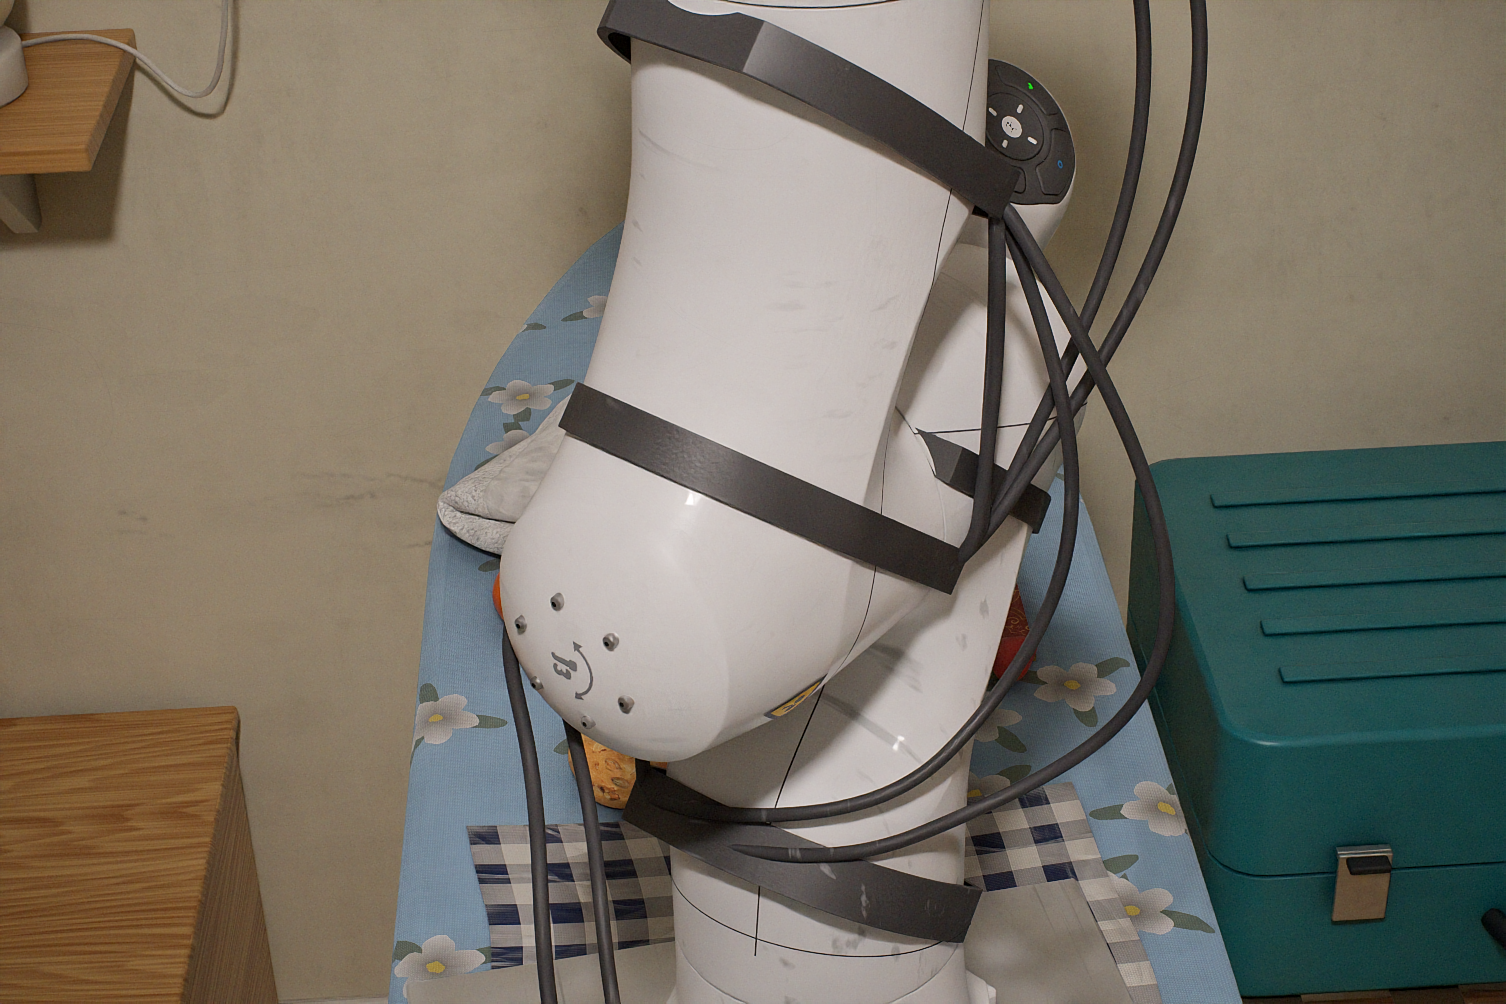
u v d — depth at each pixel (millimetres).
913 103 753
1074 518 863
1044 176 1088
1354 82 1940
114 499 2069
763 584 787
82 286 1968
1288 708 1682
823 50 735
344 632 2149
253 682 2171
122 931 1916
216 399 2027
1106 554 2152
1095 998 1144
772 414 783
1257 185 1980
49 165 1690
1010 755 1318
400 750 2217
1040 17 1898
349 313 1994
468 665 1399
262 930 2270
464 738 1343
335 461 2062
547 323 1733
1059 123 1104
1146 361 2057
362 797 2241
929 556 848
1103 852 1251
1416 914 1735
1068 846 1255
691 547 779
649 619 778
